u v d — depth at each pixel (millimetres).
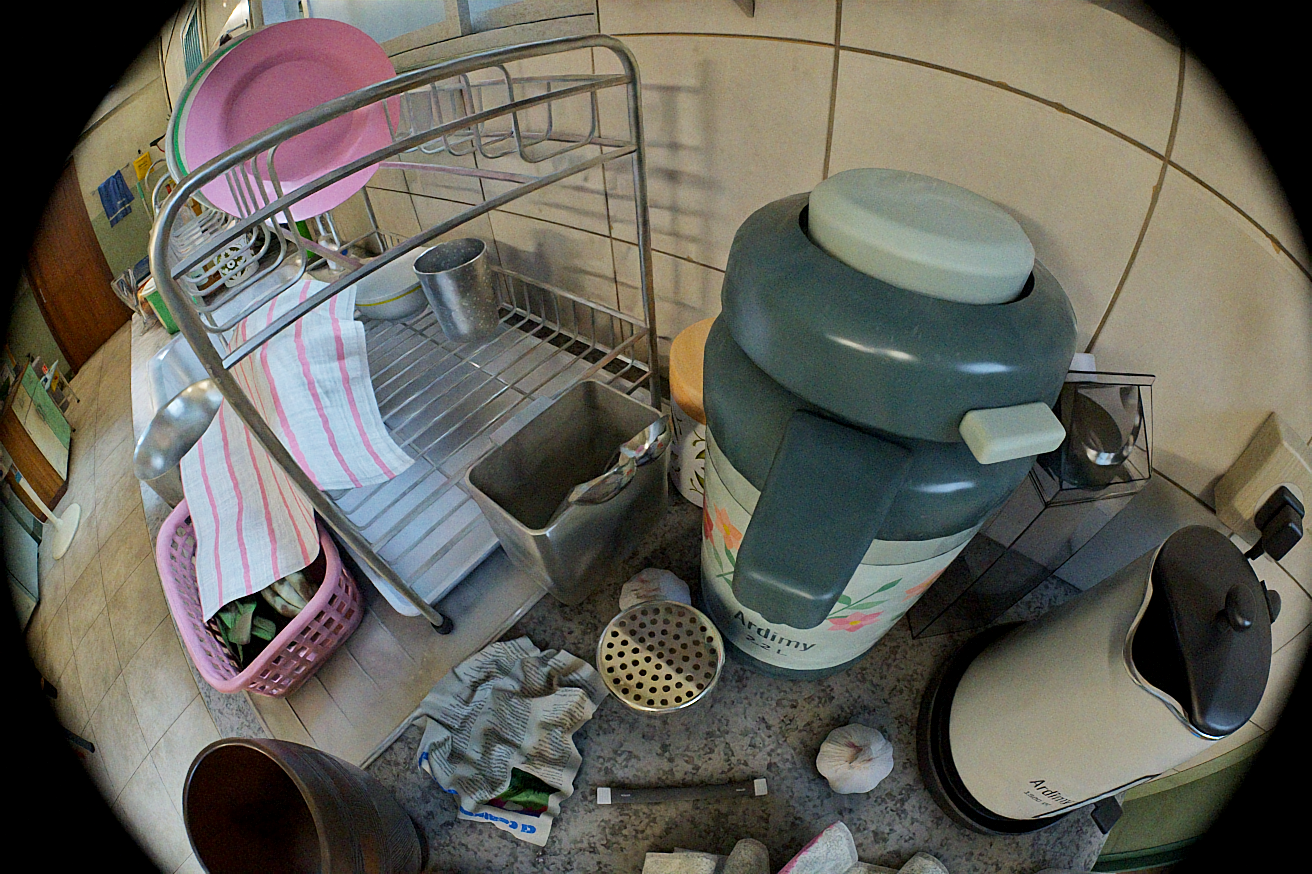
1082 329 245
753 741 314
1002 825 231
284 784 213
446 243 451
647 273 364
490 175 268
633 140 284
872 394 138
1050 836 224
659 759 308
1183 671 125
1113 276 210
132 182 2233
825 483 144
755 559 129
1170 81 105
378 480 357
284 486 367
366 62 283
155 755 799
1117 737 142
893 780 284
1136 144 150
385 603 385
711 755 309
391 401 546
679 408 374
